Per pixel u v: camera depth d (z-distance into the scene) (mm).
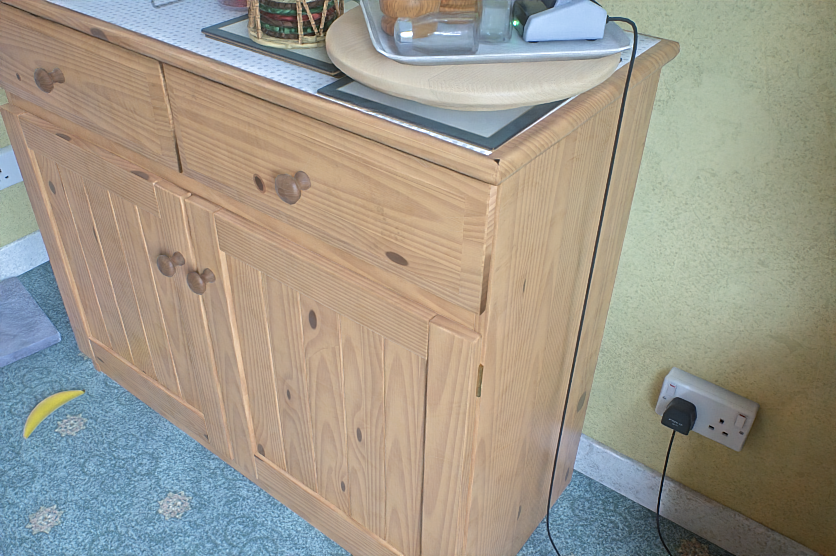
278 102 815
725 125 1006
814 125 939
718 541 1357
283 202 922
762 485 1255
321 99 780
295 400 1160
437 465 987
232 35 896
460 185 734
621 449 1413
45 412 1573
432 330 861
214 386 1300
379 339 947
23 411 1598
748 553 1327
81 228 1351
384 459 1081
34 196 1395
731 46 954
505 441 1041
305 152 851
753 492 1273
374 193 812
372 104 755
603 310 1194
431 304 873
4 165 1817
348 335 986
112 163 1148
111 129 1099
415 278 841
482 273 778
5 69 1220
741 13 928
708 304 1152
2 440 1534
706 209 1080
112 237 1289
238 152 930
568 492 1455
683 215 1106
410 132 723
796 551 1260
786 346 1107
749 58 948
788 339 1100
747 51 945
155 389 1477
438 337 860
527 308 912
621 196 1045
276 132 866
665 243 1147
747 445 1234
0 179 1822
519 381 992
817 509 1211
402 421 1003
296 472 1279
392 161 776
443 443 954
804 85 924
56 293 1925
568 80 692
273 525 1384
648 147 1088
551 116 754
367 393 1024
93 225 1313
